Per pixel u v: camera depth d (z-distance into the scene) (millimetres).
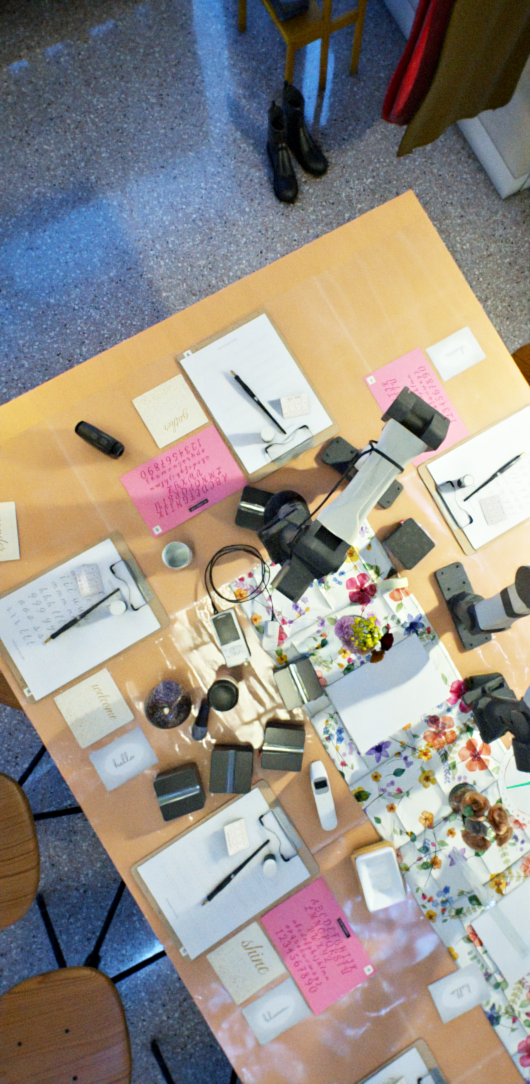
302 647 1088
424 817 1089
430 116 1572
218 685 965
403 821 1085
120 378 1090
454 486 1129
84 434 1005
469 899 1087
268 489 1103
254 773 1066
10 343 1818
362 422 1130
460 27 1297
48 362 1825
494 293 1987
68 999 1242
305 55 1978
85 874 1736
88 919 1728
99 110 1895
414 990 1068
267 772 1068
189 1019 1737
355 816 1078
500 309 1986
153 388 1094
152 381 1095
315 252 1143
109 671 1053
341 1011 1053
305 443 1109
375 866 1052
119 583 1059
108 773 1039
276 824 1058
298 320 1131
